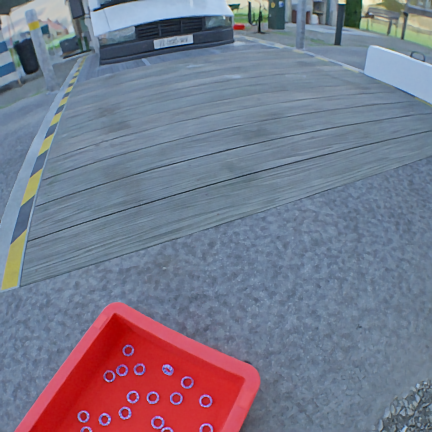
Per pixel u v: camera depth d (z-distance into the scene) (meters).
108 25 2.727
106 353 0.494
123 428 0.407
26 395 0.444
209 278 0.654
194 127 1.269
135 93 1.808
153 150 1.136
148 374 0.488
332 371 0.461
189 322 0.573
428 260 0.615
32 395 0.446
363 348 0.484
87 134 1.355
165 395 0.456
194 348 0.432
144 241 0.759
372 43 3.879
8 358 0.505
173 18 2.960
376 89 1.686
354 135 1.140
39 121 1.679
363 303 0.560
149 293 0.634
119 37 2.827
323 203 0.815
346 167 0.952
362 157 0.999
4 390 0.445
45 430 0.353
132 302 0.618
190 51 3.006
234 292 0.620
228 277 0.652
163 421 0.414
